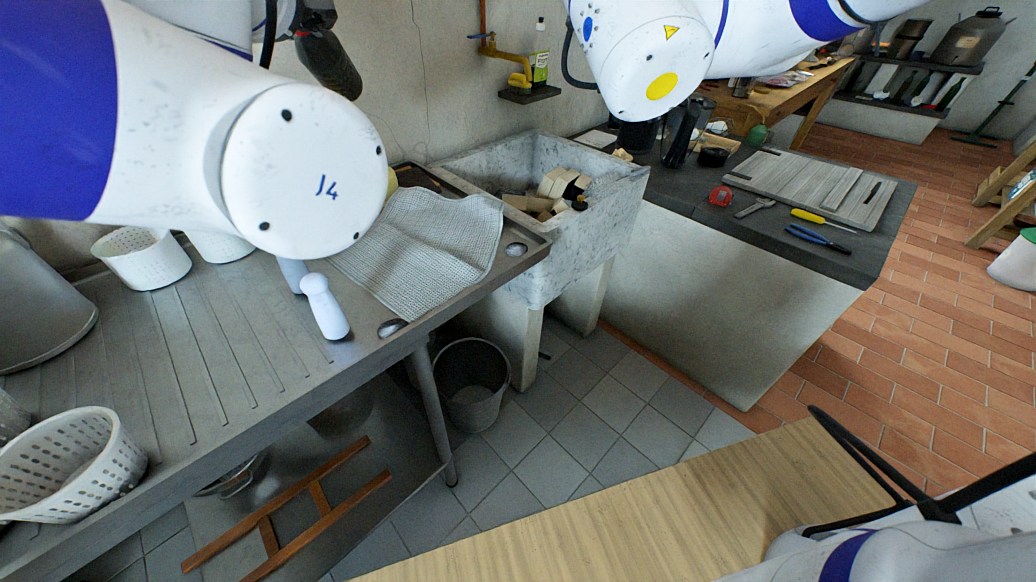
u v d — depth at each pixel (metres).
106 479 0.420
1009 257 2.025
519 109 1.377
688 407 1.478
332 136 0.194
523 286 1.087
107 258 0.661
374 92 0.979
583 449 1.347
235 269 0.781
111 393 0.559
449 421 1.423
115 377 0.581
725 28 0.337
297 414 0.544
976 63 3.383
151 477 0.472
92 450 0.480
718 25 0.334
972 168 3.203
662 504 0.510
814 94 2.342
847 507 0.510
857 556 0.202
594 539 0.478
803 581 0.229
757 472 0.543
